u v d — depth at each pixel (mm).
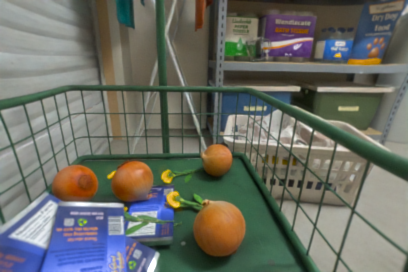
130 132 1508
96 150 1226
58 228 246
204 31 1532
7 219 625
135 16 1460
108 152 1297
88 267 234
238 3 1490
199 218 316
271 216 412
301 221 785
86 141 1114
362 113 1424
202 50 1573
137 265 269
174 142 1471
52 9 866
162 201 424
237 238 299
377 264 637
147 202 420
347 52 1371
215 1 1473
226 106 1317
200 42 1554
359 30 1375
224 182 518
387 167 180
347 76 1724
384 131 1414
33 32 763
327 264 620
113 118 1443
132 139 1505
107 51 1301
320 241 698
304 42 1338
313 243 690
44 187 761
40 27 790
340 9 1564
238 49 1331
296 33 1319
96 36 1218
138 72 1584
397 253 681
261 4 1505
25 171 681
